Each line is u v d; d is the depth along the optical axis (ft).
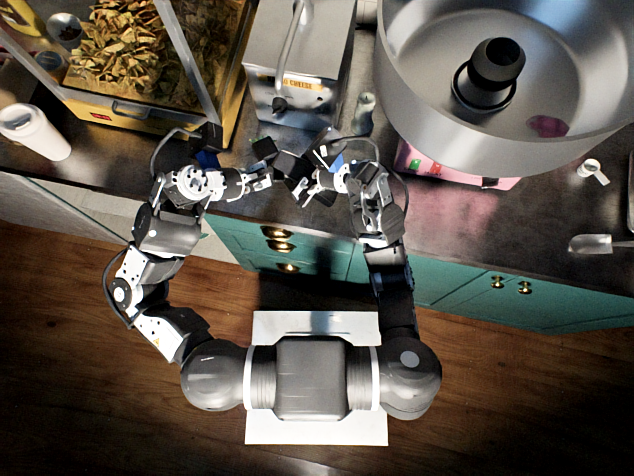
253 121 3.630
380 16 2.360
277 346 2.086
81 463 5.594
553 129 2.835
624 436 5.630
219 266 6.355
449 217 3.335
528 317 5.057
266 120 3.554
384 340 2.310
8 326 6.135
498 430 5.629
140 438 5.656
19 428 5.742
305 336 2.047
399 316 2.359
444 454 5.547
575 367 5.862
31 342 6.060
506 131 2.843
